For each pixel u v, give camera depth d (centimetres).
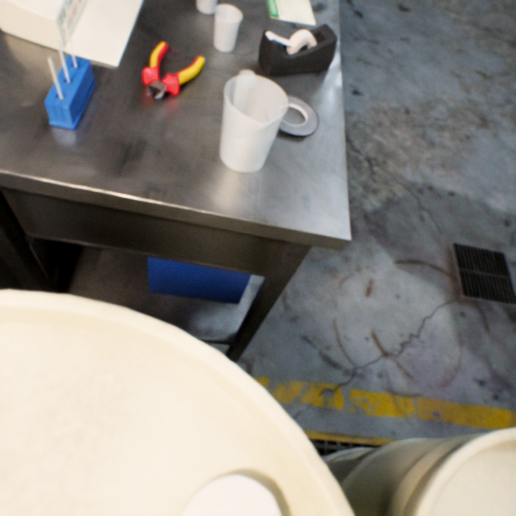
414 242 185.4
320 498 30.5
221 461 32.0
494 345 167.0
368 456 69.0
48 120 57.9
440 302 171.6
